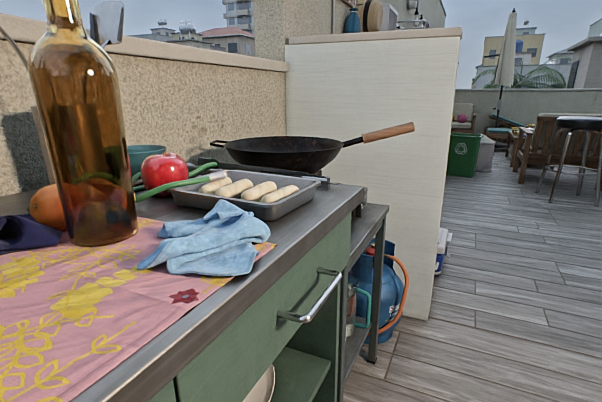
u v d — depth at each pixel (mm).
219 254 382
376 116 1421
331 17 1914
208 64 1090
